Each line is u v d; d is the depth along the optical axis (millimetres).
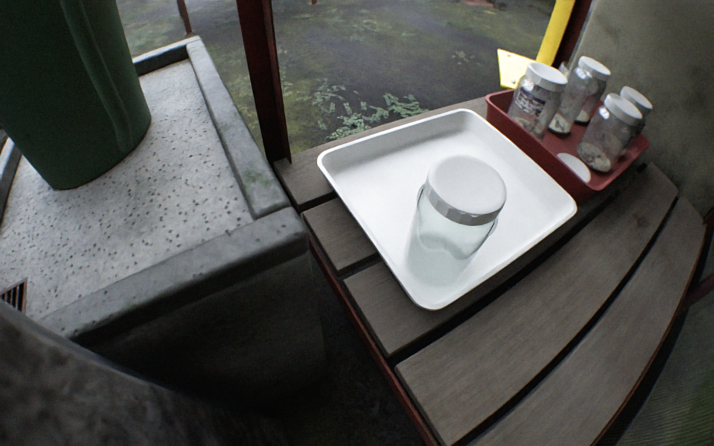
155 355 170
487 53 1224
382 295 330
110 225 181
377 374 478
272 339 240
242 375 276
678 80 397
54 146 167
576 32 539
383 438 418
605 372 266
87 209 190
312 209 398
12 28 93
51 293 149
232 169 190
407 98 944
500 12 1736
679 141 454
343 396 457
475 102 561
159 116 254
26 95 128
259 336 223
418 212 394
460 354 291
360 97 941
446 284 335
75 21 99
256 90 361
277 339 246
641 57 461
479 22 1519
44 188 204
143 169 212
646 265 346
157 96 277
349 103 919
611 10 469
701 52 308
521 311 316
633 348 277
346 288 341
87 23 105
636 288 325
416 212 394
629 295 320
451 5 1707
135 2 2198
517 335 300
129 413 96
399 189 417
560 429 237
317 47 1181
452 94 974
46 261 162
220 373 245
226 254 147
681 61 368
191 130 239
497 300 325
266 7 275
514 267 349
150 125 247
